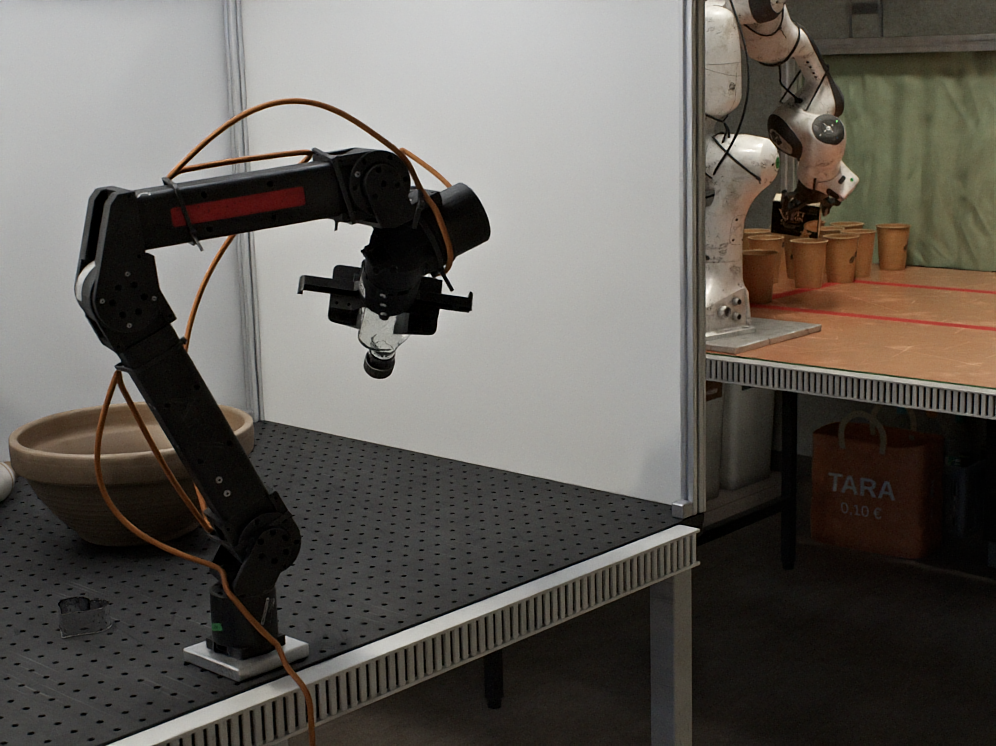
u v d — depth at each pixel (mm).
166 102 2299
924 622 4049
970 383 2669
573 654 3897
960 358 2885
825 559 4571
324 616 1588
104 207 1332
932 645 3892
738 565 4539
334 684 1451
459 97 2080
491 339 2110
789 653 3865
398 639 1528
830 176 3393
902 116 4081
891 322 3284
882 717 3481
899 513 4551
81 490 1769
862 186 4195
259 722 1389
